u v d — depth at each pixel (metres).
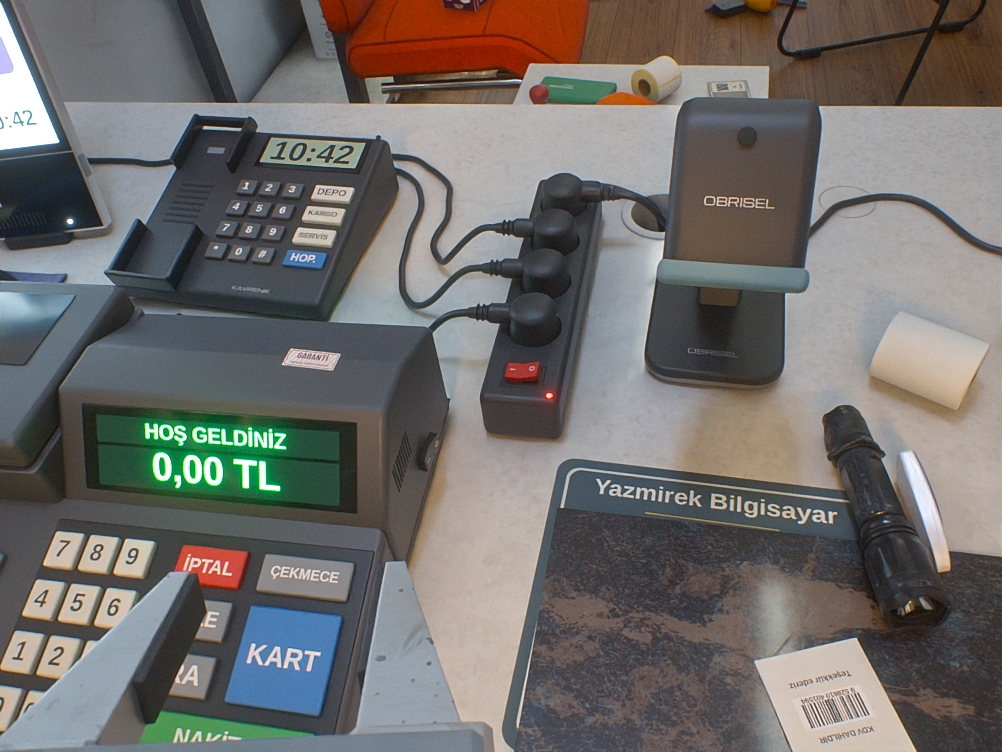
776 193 0.376
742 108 0.379
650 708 0.428
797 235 0.377
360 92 2.012
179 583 0.174
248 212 0.708
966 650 0.431
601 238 0.698
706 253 0.387
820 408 0.551
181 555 0.455
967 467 0.508
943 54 2.240
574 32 1.639
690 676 0.437
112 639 0.158
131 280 0.678
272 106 0.917
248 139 0.749
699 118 0.382
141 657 0.153
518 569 0.494
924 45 1.682
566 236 0.614
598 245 0.692
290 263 0.666
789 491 0.510
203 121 0.769
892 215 0.677
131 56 1.821
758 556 0.480
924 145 0.737
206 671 0.420
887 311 0.605
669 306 0.610
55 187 0.746
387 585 0.170
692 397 0.570
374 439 0.443
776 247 0.379
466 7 1.593
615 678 0.441
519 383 0.538
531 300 0.559
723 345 0.578
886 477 0.478
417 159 0.802
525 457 0.550
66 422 0.481
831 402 0.554
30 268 0.758
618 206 0.725
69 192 0.749
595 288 0.656
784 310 0.597
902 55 2.260
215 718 0.409
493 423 0.552
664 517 0.507
